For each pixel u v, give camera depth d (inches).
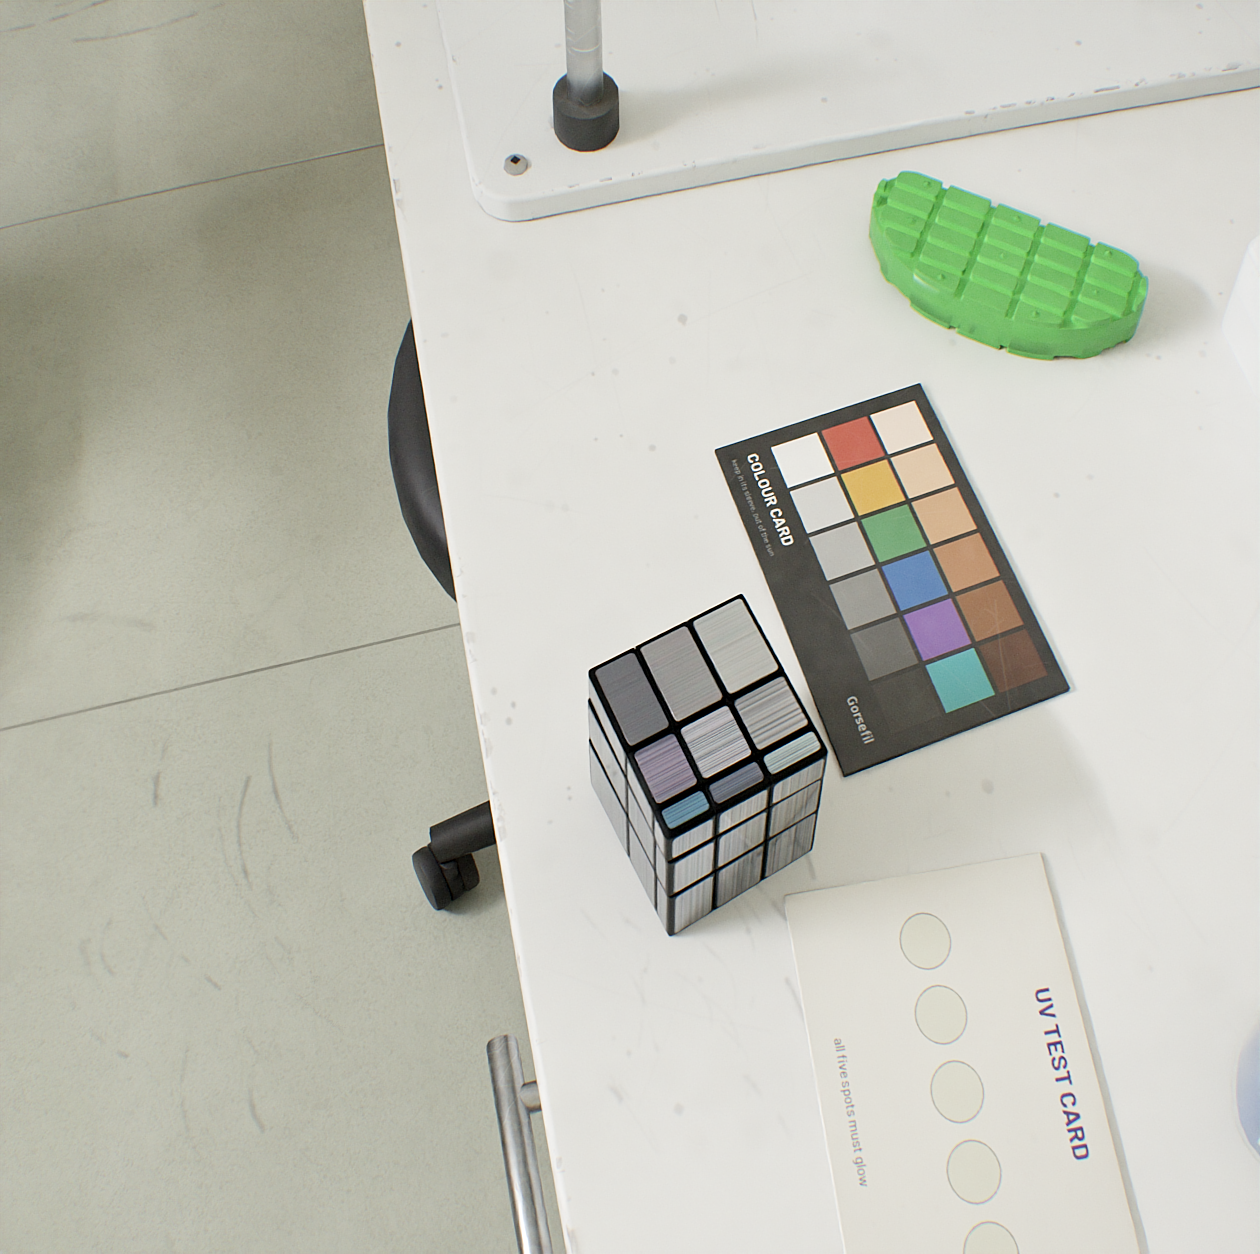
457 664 58.16
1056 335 24.43
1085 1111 18.73
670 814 18.39
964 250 25.08
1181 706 21.64
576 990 19.73
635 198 26.78
